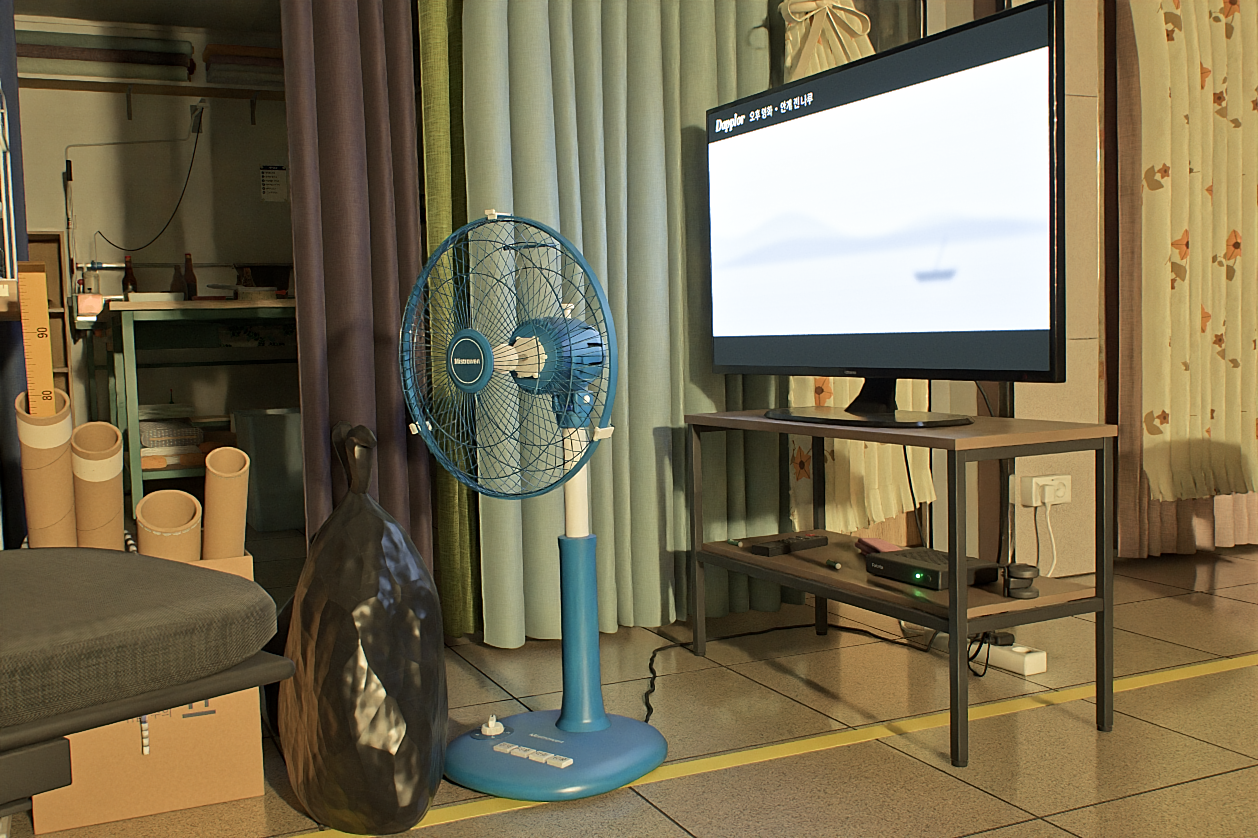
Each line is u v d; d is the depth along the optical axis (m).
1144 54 3.104
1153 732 2.001
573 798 1.763
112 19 6.900
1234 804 1.697
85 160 6.943
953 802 1.734
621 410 2.707
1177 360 3.160
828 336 2.280
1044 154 1.795
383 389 2.610
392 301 2.587
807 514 2.747
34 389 1.507
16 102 2.197
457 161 2.653
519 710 2.219
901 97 2.063
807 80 2.290
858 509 2.797
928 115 2.008
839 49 2.696
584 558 1.939
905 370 2.093
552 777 1.770
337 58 2.505
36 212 6.855
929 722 2.082
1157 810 1.684
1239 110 3.186
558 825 1.693
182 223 7.171
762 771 1.877
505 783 1.775
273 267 6.479
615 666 2.493
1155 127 3.105
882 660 2.479
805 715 2.142
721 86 2.777
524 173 2.574
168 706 0.897
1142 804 1.707
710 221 2.622
